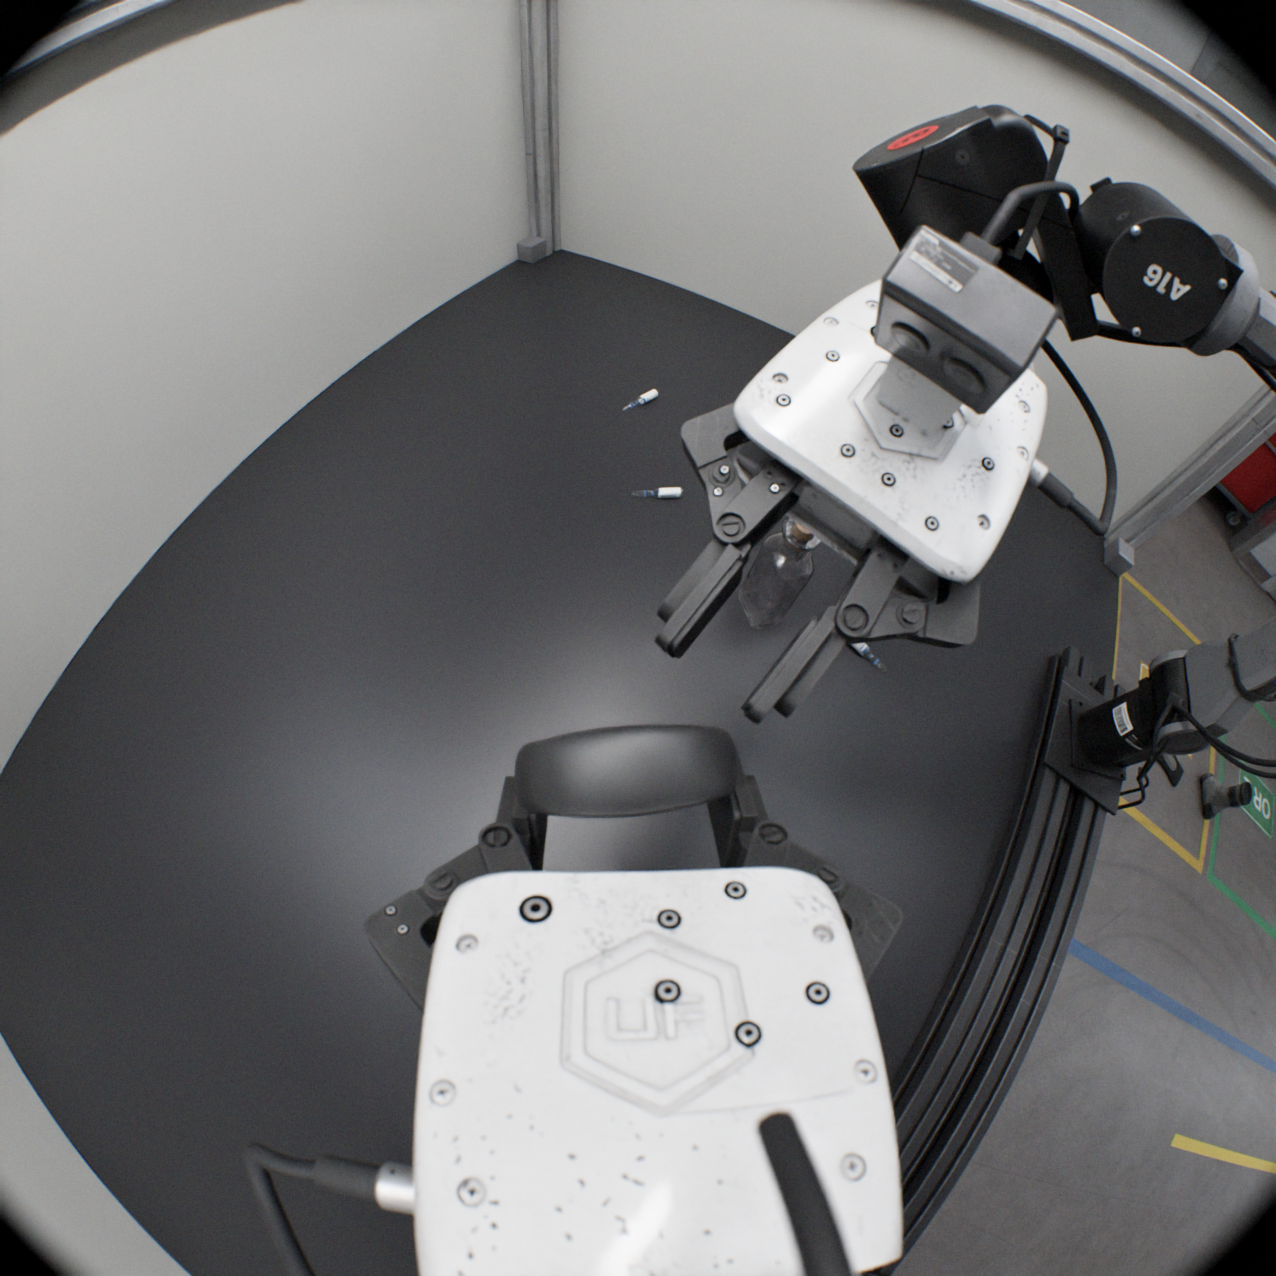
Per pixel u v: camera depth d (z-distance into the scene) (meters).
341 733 0.454
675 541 0.558
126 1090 0.276
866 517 0.154
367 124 0.406
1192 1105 0.837
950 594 0.164
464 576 0.527
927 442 0.150
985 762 0.479
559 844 0.431
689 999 0.094
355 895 0.398
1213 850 1.245
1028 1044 0.328
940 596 0.172
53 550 0.379
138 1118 0.266
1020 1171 0.847
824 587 0.547
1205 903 1.163
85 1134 0.237
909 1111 0.309
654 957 0.105
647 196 0.650
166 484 0.489
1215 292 0.098
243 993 0.347
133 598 0.493
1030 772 0.462
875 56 0.332
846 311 0.162
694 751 0.126
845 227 0.545
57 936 0.326
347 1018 0.353
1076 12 0.159
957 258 0.094
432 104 0.447
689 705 0.487
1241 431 0.353
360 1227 0.266
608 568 0.540
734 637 0.517
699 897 0.119
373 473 0.577
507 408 0.627
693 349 0.698
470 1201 0.057
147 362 0.383
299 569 0.520
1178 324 0.118
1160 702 0.338
